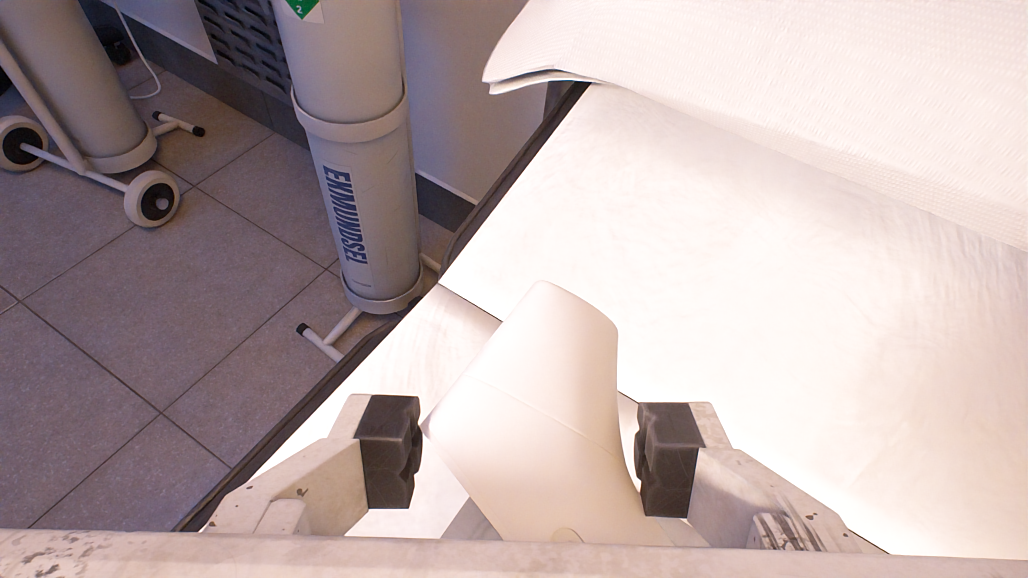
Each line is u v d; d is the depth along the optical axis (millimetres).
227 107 1490
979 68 192
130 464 965
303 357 1099
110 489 941
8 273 1160
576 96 316
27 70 1075
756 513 93
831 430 234
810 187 279
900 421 234
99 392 1032
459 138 1086
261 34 1215
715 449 109
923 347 245
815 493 225
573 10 274
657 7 236
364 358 253
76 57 1080
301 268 1217
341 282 1204
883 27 202
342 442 110
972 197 220
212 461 977
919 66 201
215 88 1469
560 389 116
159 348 1089
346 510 113
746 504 101
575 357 119
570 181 289
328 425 230
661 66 248
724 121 257
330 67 694
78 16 1062
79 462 962
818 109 227
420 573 73
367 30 675
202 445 992
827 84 219
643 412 121
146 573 73
